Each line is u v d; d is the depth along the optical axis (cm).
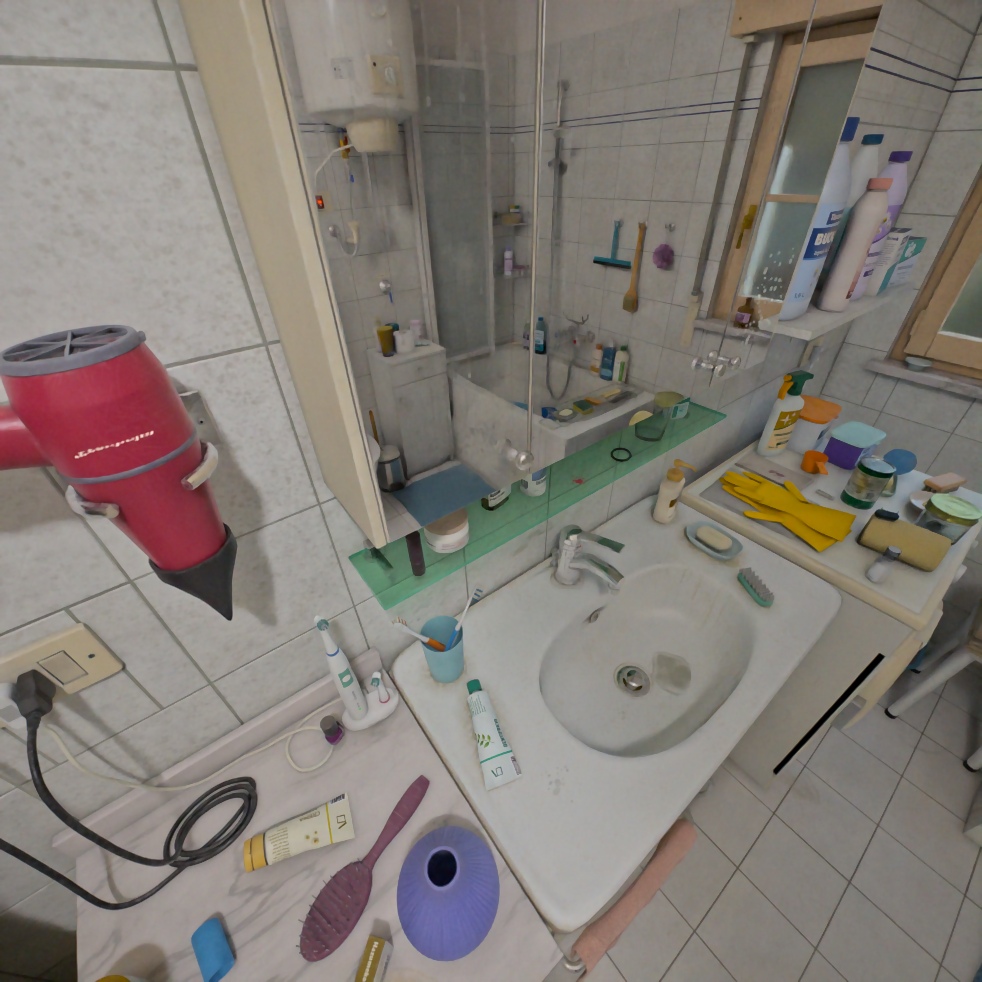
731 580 89.0
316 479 52.6
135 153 31.1
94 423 27.6
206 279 37.1
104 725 50.4
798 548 95.6
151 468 30.7
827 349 148.3
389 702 68.9
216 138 33.3
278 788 61.0
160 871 53.6
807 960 101.6
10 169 27.9
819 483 114.4
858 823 123.0
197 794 60.5
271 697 64.8
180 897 51.5
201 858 53.9
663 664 89.0
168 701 54.2
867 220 76.0
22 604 39.7
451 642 70.6
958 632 141.7
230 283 38.3
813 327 78.0
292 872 53.4
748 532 101.9
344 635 68.2
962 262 126.2
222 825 57.5
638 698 84.0
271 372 43.9
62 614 42.2
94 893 51.8
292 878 52.9
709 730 65.6
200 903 51.1
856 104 87.5
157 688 52.4
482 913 44.4
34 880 54.1
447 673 70.9
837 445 118.6
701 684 84.9
